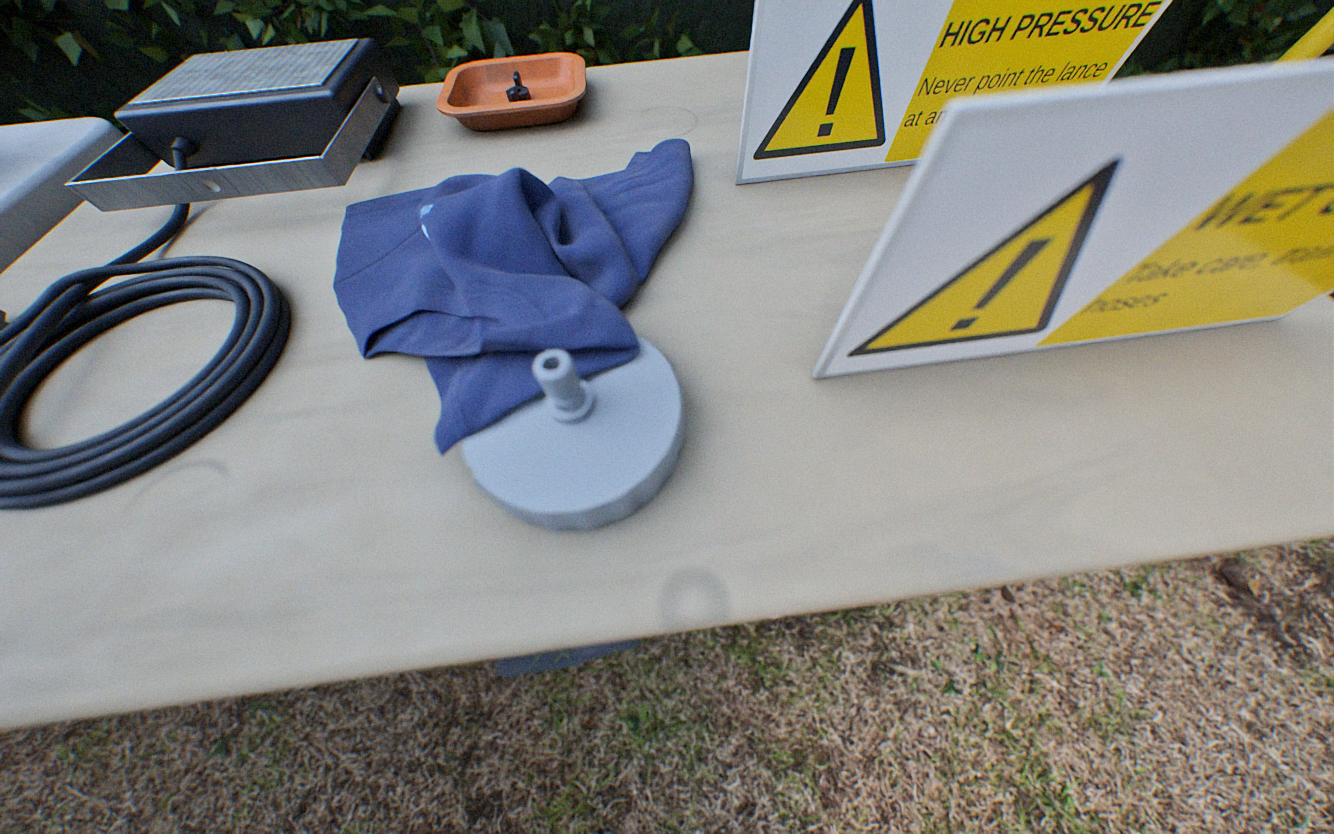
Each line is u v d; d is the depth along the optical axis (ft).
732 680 2.440
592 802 2.178
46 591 0.563
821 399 0.676
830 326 0.762
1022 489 0.580
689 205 0.992
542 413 0.586
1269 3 2.525
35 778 2.343
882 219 0.929
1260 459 0.589
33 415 0.730
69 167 1.296
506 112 1.159
